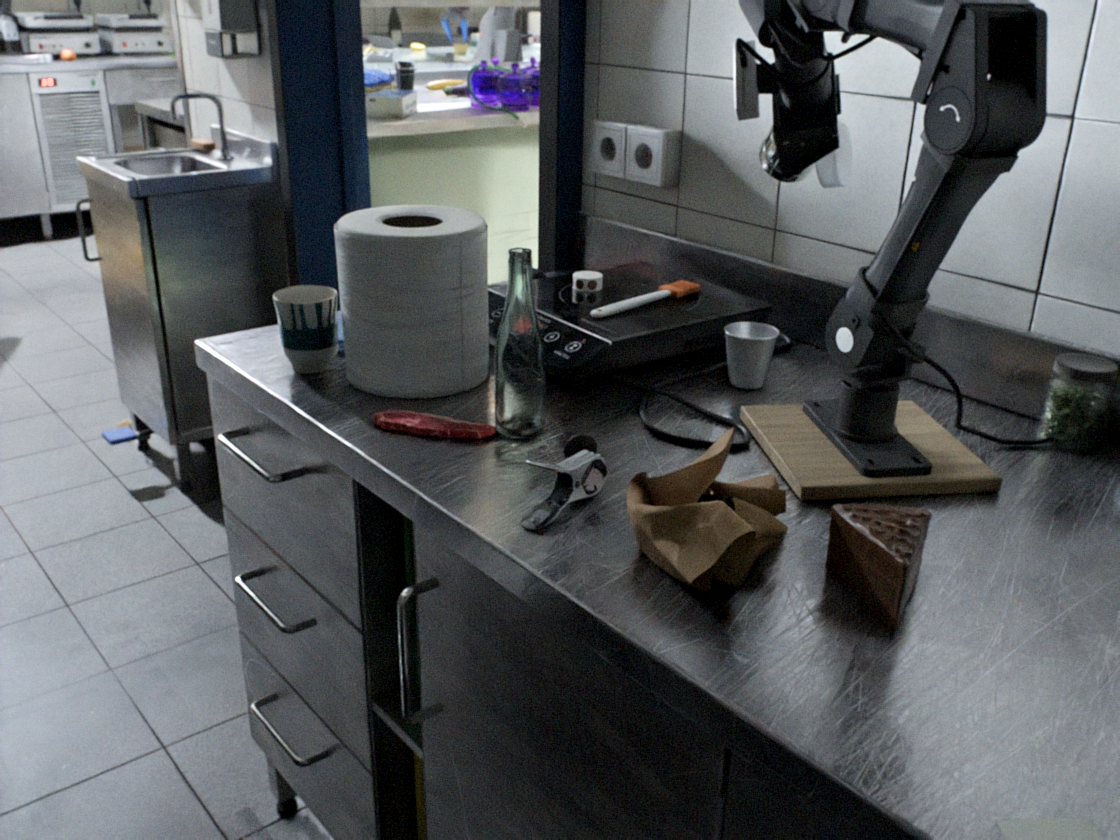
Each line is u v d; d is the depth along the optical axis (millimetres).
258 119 2773
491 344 1468
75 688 2097
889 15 980
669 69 1602
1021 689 775
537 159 3877
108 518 2742
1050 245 1210
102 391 3555
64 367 3759
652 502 973
